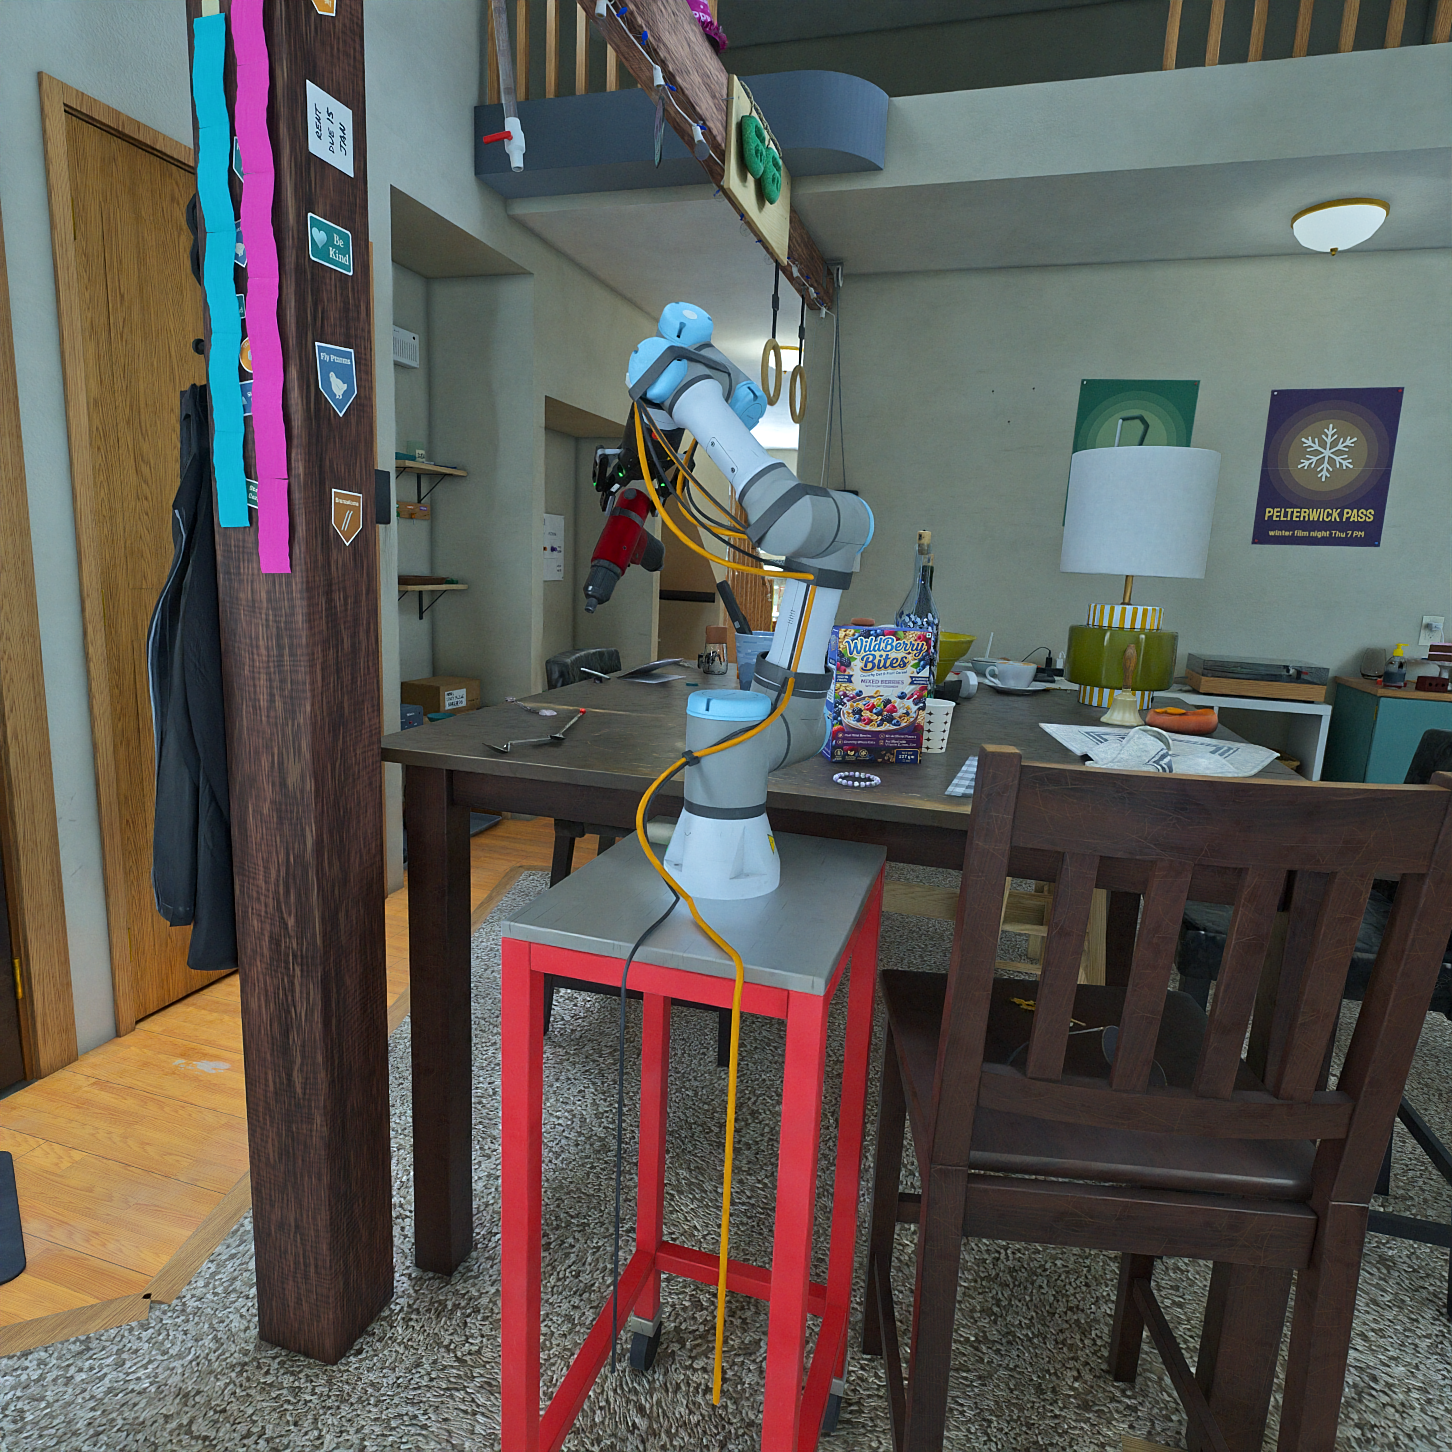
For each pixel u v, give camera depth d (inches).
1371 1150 33.35
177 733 47.34
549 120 121.96
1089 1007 48.69
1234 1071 32.49
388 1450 47.82
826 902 37.09
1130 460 73.75
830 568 38.81
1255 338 139.80
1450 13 100.39
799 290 147.29
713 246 144.61
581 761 50.22
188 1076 79.91
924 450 156.66
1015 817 30.83
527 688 155.72
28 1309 55.36
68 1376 51.17
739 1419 50.45
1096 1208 35.35
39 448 73.83
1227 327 140.65
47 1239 60.87
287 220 41.49
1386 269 133.62
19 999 76.51
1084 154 111.69
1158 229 129.08
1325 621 143.03
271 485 43.84
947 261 146.58
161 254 82.48
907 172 117.86
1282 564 143.53
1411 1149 77.64
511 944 33.76
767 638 66.95
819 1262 62.05
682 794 47.04
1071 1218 35.51
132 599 83.05
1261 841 29.63
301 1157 50.56
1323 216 117.02
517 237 138.13
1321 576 142.22
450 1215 58.30
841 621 165.59
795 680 39.51
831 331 158.07
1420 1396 53.86
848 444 160.25
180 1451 47.27
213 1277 58.46
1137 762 53.50
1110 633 77.47
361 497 47.62
